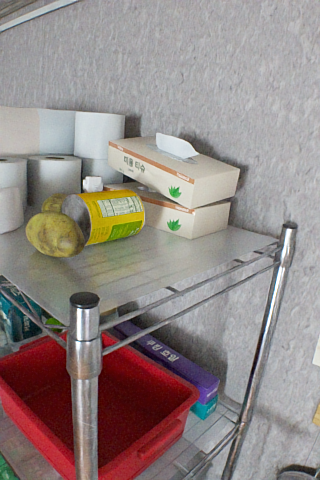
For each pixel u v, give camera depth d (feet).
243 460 2.587
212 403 2.350
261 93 1.997
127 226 1.670
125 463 1.673
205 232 1.952
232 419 2.597
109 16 2.737
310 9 1.691
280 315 2.176
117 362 2.534
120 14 2.648
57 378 2.564
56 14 3.238
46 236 1.373
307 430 2.157
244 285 2.327
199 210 1.844
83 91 3.137
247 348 2.394
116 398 2.467
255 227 2.196
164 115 2.536
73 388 0.996
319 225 1.910
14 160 2.032
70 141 2.631
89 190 2.123
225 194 1.958
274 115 1.971
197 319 2.670
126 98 2.773
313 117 1.819
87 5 2.900
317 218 1.911
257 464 2.495
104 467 1.515
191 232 1.851
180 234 1.903
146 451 1.631
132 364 2.425
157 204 1.973
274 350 2.247
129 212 1.658
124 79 2.750
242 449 2.576
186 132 2.430
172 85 2.435
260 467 2.479
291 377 2.188
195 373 2.376
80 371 0.948
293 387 2.188
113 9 2.691
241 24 1.985
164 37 2.399
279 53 1.869
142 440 1.692
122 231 1.667
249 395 2.268
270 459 2.403
